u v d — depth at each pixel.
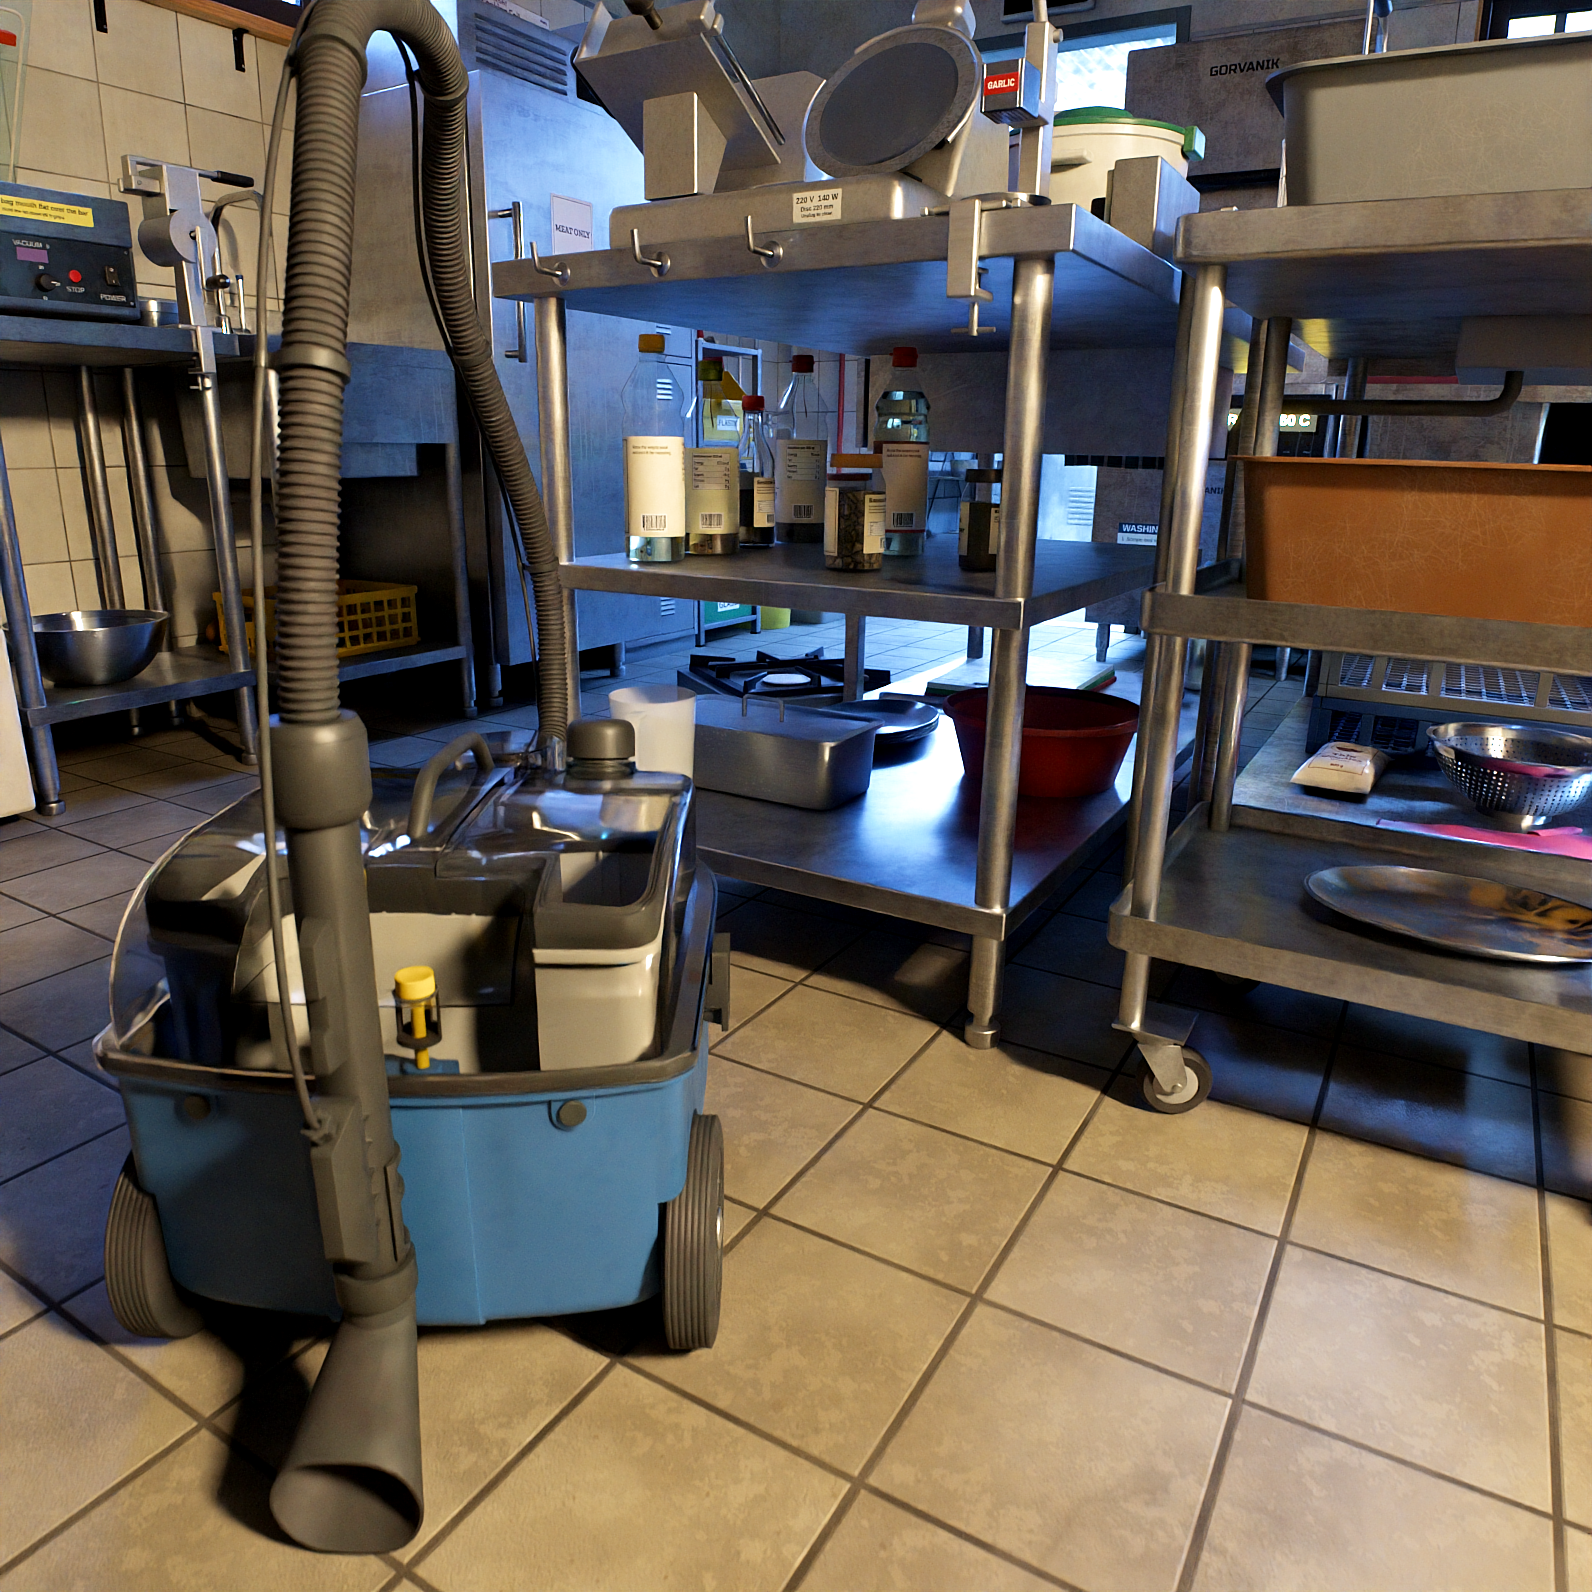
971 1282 0.896
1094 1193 1.007
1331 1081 1.190
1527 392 2.834
